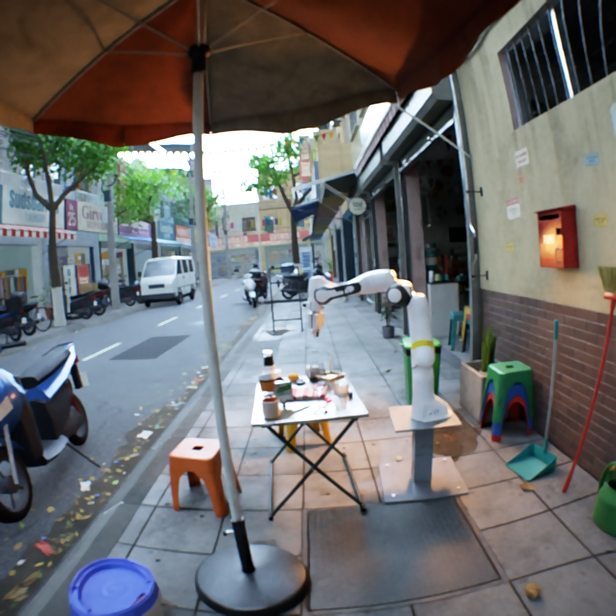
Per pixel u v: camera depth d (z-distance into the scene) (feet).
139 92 5.376
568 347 6.962
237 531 4.310
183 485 7.293
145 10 3.814
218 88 6.056
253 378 14.941
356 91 6.085
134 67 4.827
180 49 4.850
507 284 9.702
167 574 4.534
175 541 5.408
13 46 3.184
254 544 5.181
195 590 4.254
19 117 4.450
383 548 5.153
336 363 16.359
